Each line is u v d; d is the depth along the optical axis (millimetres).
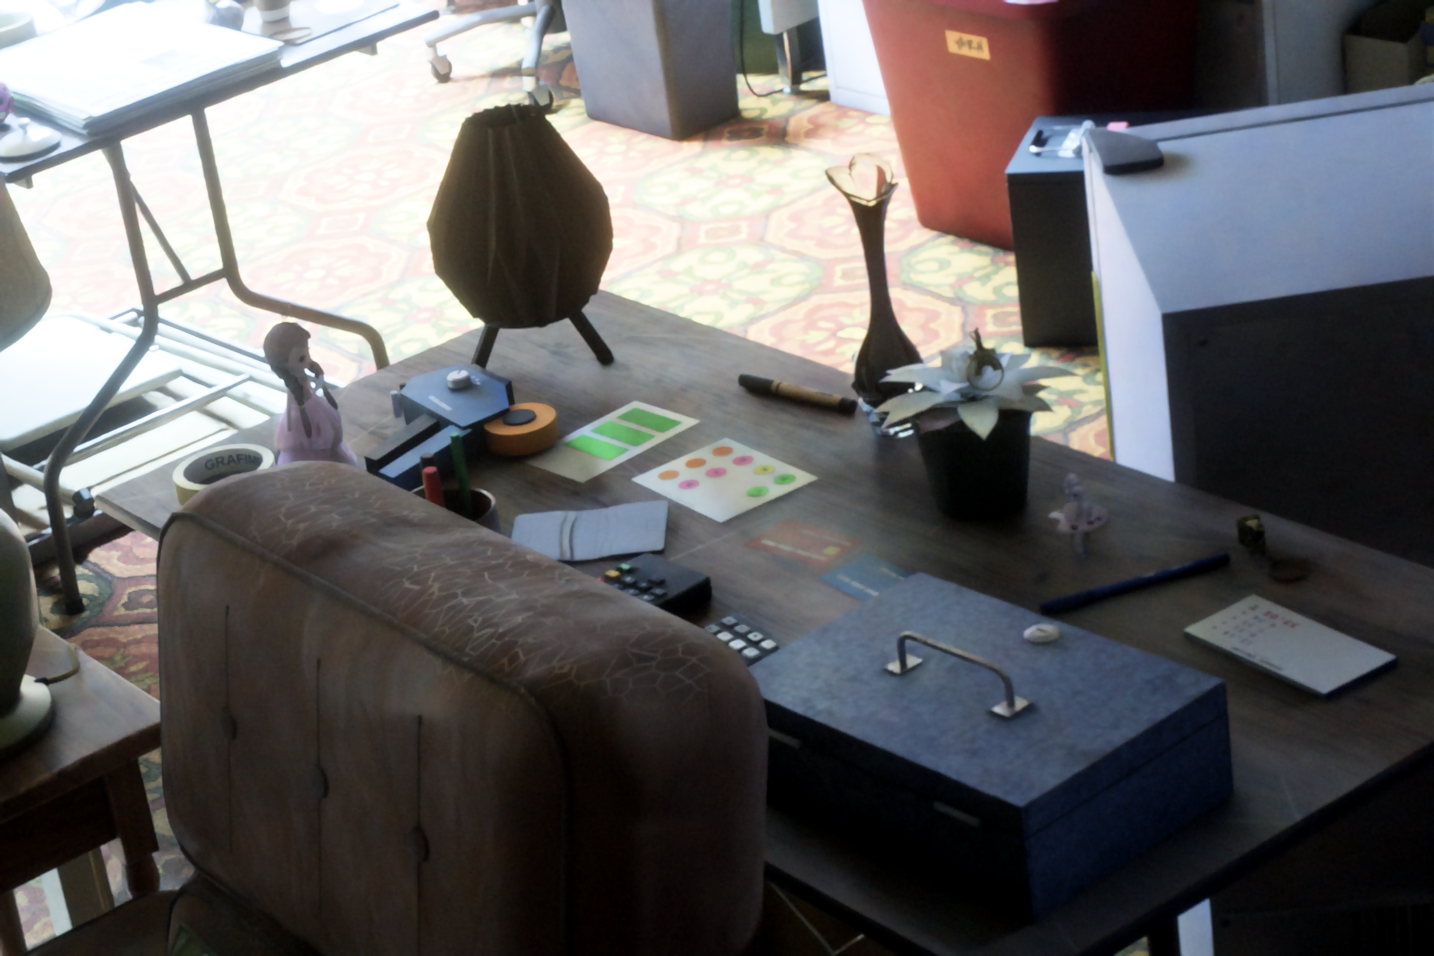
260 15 4292
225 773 2200
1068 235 4472
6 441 4849
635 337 3025
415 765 1971
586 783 1862
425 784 1965
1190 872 2026
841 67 5664
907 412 2491
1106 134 2915
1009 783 2000
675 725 1878
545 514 2697
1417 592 2288
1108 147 2884
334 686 2044
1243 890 2773
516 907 1905
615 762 1860
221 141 6268
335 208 5760
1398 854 2738
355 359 5070
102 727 2561
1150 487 2523
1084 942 1981
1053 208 4463
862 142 5504
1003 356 2528
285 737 2114
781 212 5276
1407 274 2520
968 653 2100
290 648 2088
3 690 2541
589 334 2985
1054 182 4447
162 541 2264
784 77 5803
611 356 2989
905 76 4937
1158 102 4776
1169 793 2055
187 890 2324
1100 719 2048
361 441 2933
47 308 2421
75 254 5825
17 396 5006
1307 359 2552
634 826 1874
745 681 1921
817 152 5504
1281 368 2558
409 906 2009
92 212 6028
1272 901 2774
